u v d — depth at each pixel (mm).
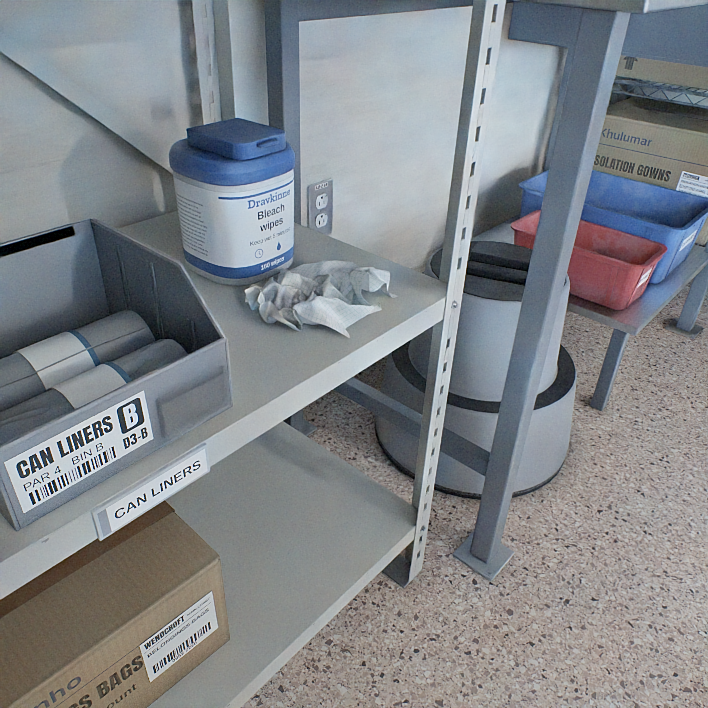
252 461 1107
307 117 1146
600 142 1883
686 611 1048
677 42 1162
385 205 1430
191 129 726
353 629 1000
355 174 1309
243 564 928
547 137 1916
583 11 653
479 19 641
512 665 960
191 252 783
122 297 639
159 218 947
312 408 1457
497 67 1555
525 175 1904
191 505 1018
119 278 627
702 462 1351
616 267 1341
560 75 1822
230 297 753
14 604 673
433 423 887
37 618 661
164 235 896
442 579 1083
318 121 1170
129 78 869
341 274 773
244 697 786
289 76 978
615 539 1169
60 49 788
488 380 1158
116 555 730
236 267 759
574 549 1146
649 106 1950
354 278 702
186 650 761
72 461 467
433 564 1108
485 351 1131
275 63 967
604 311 1393
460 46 1408
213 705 759
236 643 825
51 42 777
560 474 1306
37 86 785
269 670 809
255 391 603
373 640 986
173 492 532
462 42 1408
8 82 759
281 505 1025
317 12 979
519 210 1968
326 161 1228
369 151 1314
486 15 604
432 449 950
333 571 923
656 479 1303
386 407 1127
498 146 1712
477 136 694
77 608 672
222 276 769
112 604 678
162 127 936
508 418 938
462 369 1164
